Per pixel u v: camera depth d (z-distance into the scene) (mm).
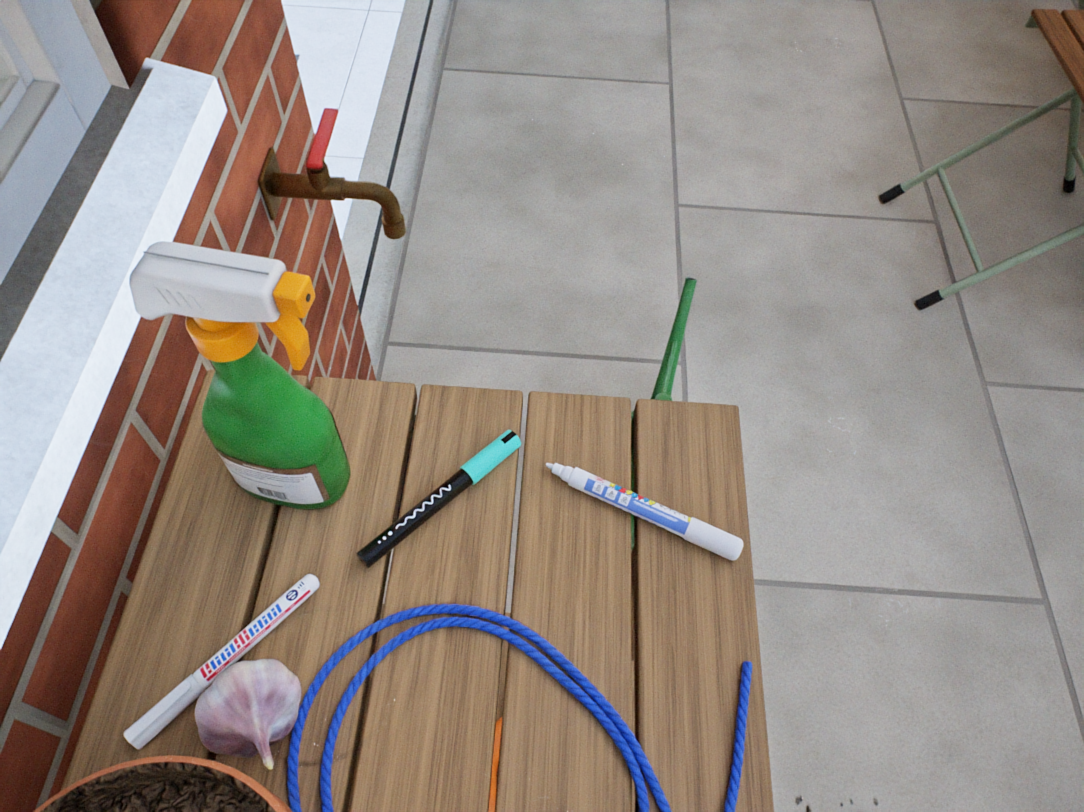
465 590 534
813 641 1310
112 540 621
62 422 462
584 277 1720
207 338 414
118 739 478
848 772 1205
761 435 1520
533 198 1845
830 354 1628
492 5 2255
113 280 516
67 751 579
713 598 536
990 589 1368
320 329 1146
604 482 564
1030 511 1450
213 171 757
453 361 1591
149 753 474
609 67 2118
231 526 553
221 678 454
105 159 562
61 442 463
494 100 2030
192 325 418
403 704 494
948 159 1777
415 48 2130
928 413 1558
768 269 1748
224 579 533
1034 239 1822
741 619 529
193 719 485
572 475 567
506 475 581
